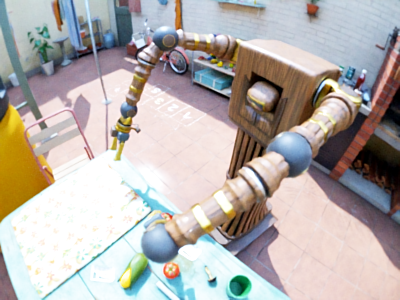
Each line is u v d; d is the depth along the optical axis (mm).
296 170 339
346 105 427
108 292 531
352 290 1032
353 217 1514
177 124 2396
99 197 801
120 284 534
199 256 655
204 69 3133
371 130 1331
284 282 1161
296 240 1396
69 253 591
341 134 1576
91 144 2092
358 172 1811
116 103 2724
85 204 769
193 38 637
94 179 867
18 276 485
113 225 695
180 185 1763
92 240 640
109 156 984
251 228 1260
